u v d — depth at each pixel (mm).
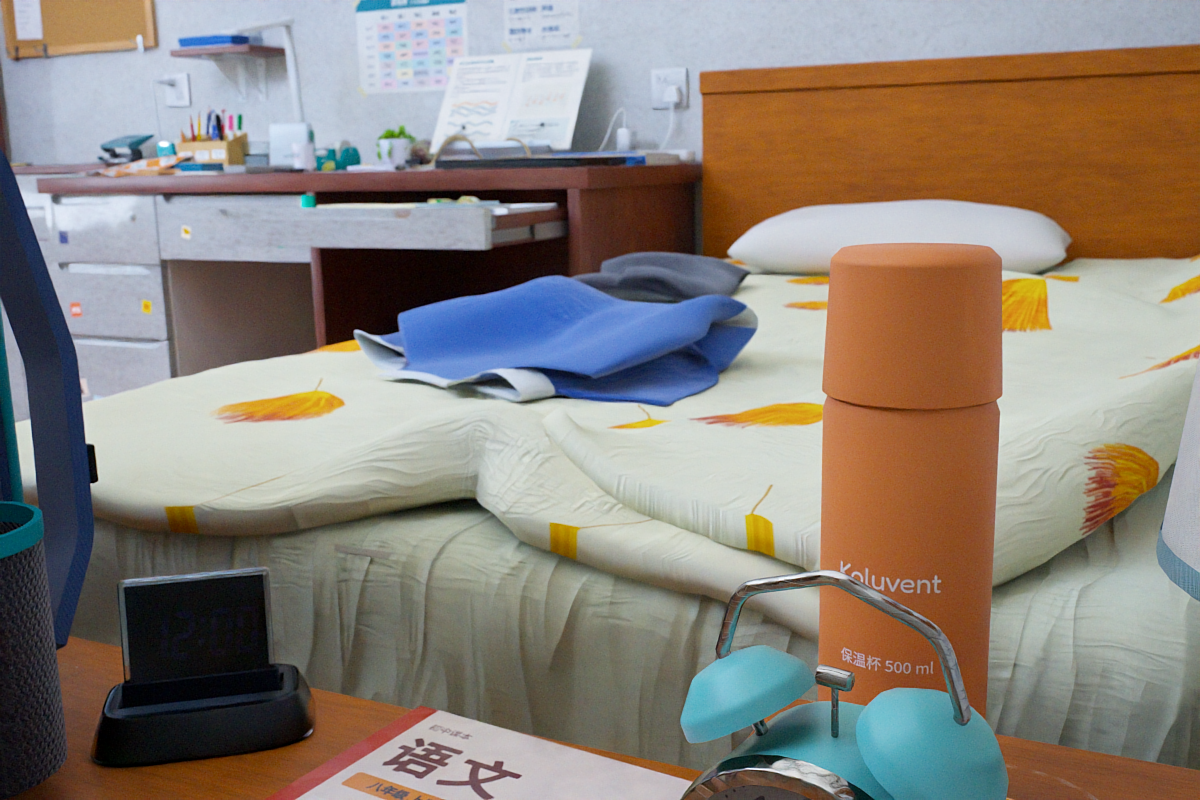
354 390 1178
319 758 648
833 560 474
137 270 2758
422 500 830
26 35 3563
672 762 720
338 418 1051
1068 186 2361
